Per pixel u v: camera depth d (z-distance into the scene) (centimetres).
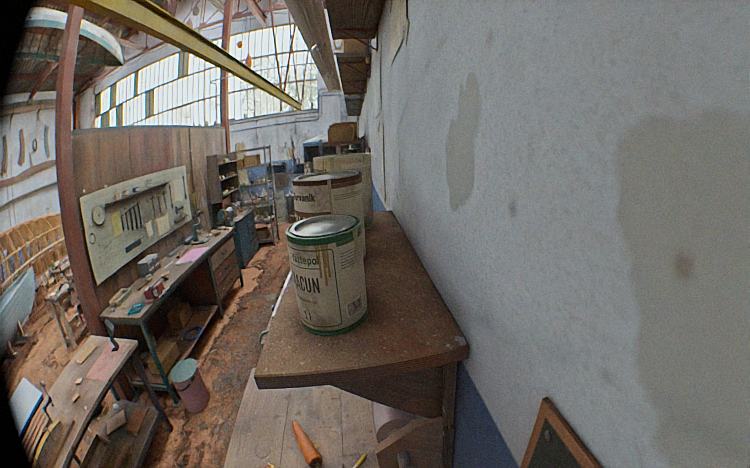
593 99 12.9
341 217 40.3
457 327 37.6
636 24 8.9
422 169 52.3
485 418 30.6
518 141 21.0
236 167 444.8
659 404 9.1
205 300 274.4
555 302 18.0
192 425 141.8
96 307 103.1
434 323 38.5
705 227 7.3
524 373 22.1
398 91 72.9
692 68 6.7
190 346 201.0
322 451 82.7
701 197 7.4
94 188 107.5
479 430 32.6
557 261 17.6
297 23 190.3
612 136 12.0
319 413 98.7
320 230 35.0
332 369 29.4
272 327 35.4
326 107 699.2
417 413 43.1
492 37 22.5
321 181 46.9
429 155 46.8
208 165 355.9
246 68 234.6
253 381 107.6
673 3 6.5
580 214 15.2
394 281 50.1
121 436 77.8
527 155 20.0
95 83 344.1
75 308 181.4
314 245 31.4
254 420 88.1
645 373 10.3
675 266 8.9
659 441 8.6
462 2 27.5
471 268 32.7
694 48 6.3
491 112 24.7
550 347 18.6
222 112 408.8
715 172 6.6
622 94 10.9
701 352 7.2
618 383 12.1
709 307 7.1
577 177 15.1
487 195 27.2
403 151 70.7
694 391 7.3
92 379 60.8
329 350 32.3
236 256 349.0
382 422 47.5
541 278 19.5
